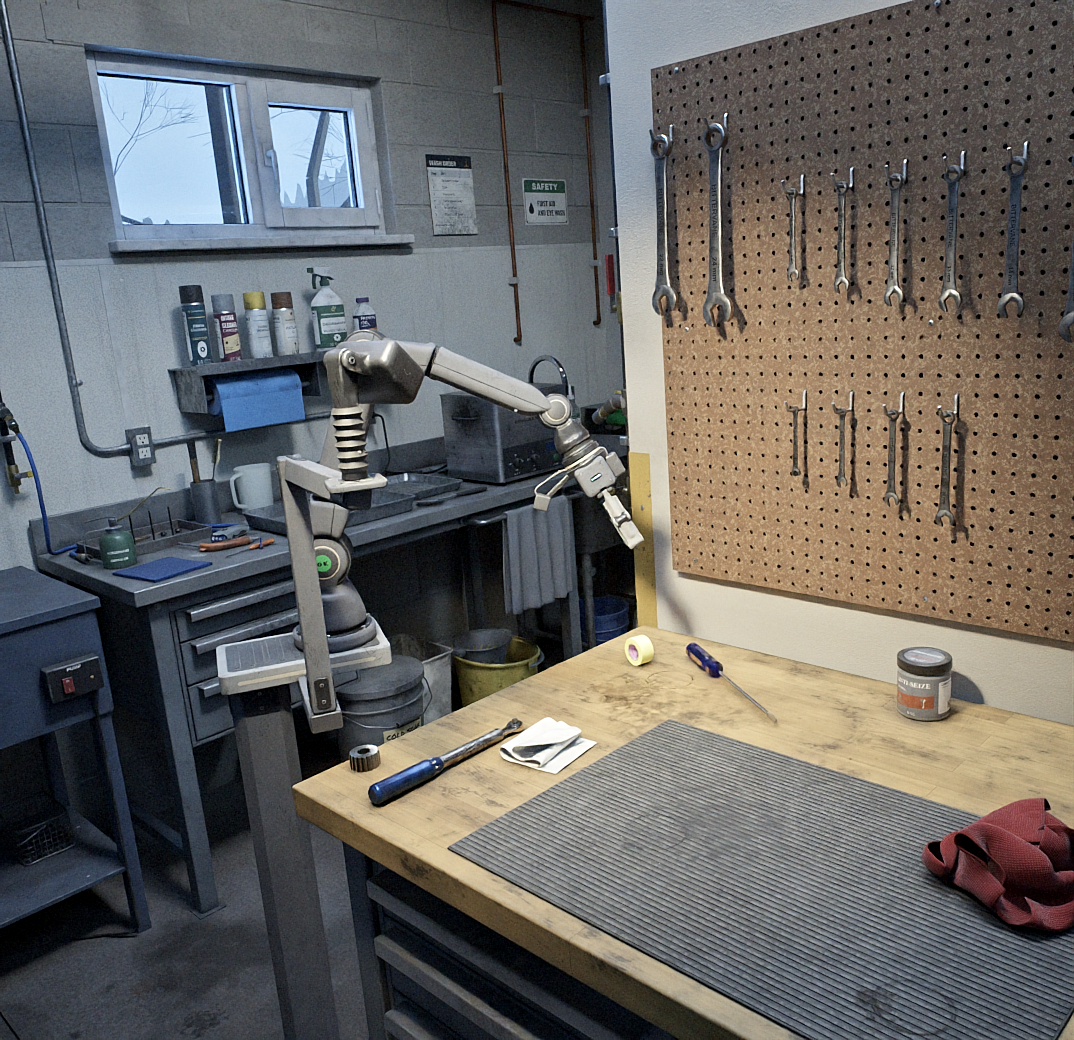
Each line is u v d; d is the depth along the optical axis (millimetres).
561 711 1479
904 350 1355
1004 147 1231
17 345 2662
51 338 2721
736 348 1542
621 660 1661
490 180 3787
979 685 1410
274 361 3006
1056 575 1280
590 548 3567
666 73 1520
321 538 1517
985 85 1214
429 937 1242
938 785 1193
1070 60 1141
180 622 2436
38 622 2227
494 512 3154
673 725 1398
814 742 1324
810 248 1418
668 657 1658
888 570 1445
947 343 1312
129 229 2902
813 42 1348
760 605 1646
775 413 1519
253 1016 2188
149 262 2887
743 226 1486
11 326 2646
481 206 3775
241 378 2986
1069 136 1160
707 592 1719
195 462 2859
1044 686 1345
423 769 1284
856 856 1056
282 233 3256
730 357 1553
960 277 1303
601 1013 996
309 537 1308
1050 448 1251
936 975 872
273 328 3200
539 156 3955
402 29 3423
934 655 1373
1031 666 1352
